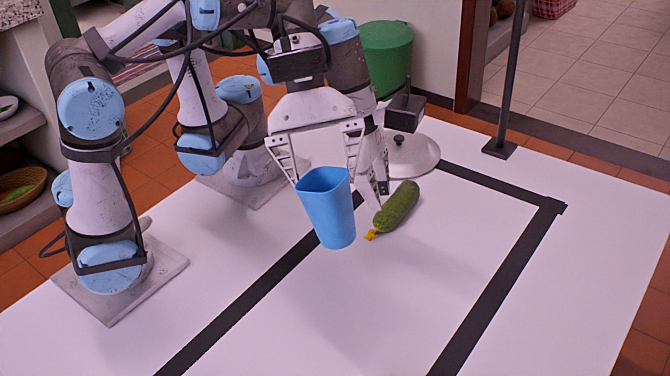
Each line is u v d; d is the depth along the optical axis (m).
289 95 0.723
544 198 1.089
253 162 1.130
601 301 0.888
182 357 0.857
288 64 0.642
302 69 0.644
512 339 0.845
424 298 0.917
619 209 1.051
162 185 2.379
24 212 2.178
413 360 0.828
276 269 0.989
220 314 0.918
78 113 0.643
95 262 0.759
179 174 2.433
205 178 1.188
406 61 2.452
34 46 1.907
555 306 0.887
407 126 0.787
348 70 0.781
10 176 2.285
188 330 0.897
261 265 0.999
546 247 0.988
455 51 2.504
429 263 0.977
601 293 0.900
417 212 1.082
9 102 2.102
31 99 2.078
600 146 2.394
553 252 0.977
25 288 1.961
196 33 0.878
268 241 1.046
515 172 1.158
